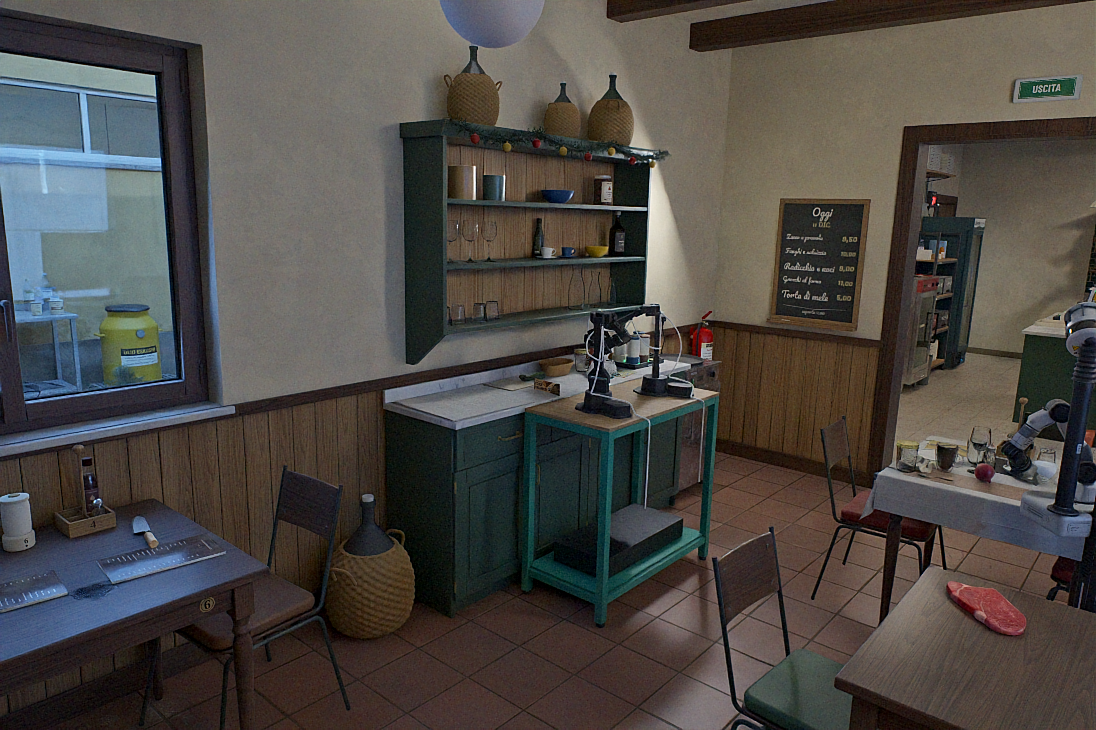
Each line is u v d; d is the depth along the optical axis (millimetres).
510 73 3849
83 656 1925
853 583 3847
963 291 9383
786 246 5386
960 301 9419
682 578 3852
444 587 3412
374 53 3231
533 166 4059
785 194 5356
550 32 4026
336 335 3292
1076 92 4172
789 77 5229
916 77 4717
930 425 6924
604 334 3694
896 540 3260
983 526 2964
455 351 3841
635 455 4250
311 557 3362
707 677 3026
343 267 3269
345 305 3305
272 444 3135
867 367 5146
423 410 3357
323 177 3133
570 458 3880
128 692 2816
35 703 2589
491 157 3817
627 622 3419
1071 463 2462
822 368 5348
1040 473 3198
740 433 5833
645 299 5093
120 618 1939
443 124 3196
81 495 2457
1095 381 2401
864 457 5238
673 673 3046
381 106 3296
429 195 3340
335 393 3308
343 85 3141
